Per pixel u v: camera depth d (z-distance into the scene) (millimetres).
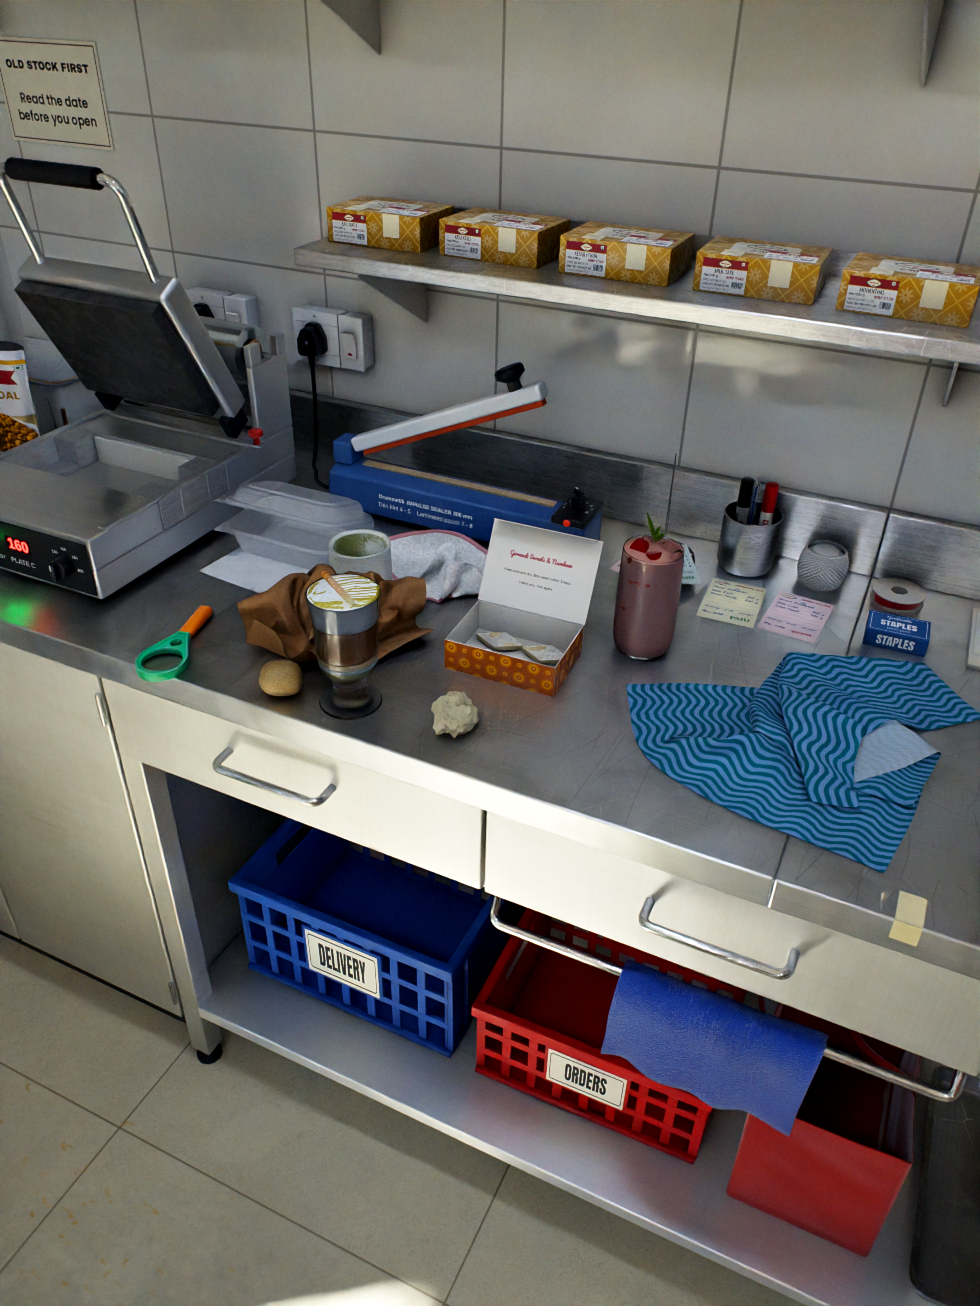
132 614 1286
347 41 1360
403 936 1753
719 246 1172
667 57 1203
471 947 1490
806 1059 1051
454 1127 1475
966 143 1119
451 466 1621
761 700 1140
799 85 1159
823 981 995
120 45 1511
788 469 1396
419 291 1478
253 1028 1606
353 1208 1531
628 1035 1156
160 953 1586
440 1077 1542
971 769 1066
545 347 1461
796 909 936
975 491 1303
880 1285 1308
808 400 1336
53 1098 1669
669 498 1379
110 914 1593
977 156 1120
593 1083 1439
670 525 1504
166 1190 1548
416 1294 1433
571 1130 1475
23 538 1290
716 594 1358
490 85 1308
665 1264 1474
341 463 1527
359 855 1903
